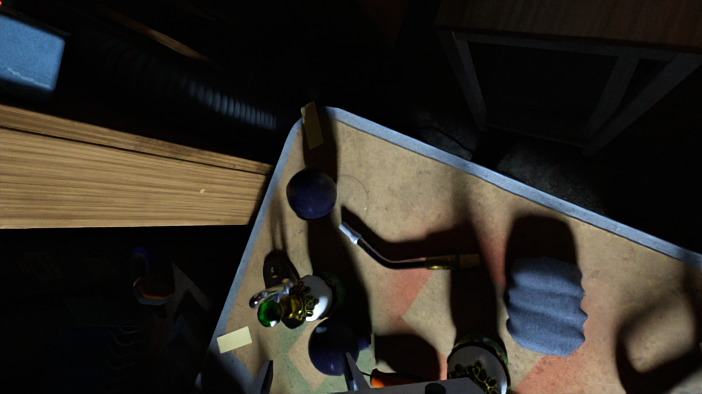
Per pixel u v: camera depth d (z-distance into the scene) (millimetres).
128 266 774
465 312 300
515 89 879
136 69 345
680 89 895
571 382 257
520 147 1091
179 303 709
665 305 231
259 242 435
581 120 884
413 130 1285
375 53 1381
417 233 325
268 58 1699
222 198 423
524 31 456
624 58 842
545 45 472
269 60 1695
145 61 352
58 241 2023
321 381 378
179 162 350
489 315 289
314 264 388
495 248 289
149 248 755
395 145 340
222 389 464
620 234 245
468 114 1180
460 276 303
